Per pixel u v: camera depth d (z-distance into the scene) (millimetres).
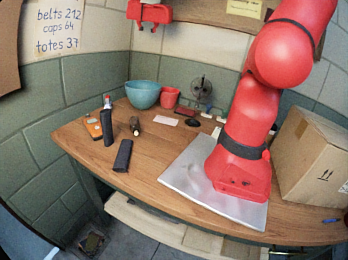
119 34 651
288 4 161
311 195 300
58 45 378
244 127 290
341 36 343
